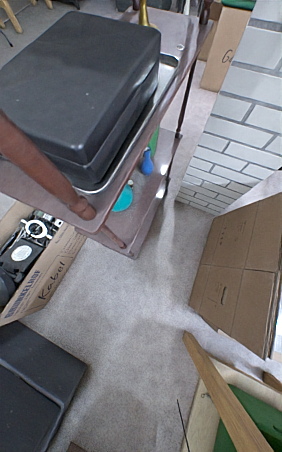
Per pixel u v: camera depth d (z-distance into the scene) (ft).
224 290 2.562
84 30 0.864
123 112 0.809
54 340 3.178
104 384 2.940
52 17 7.526
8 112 0.655
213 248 3.370
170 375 2.976
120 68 0.748
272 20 1.116
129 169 0.900
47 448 2.480
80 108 0.659
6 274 2.305
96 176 0.793
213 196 3.325
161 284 3.512
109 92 0.691
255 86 1.473
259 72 1.382
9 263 2.607
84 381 2.957
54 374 2.506
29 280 2.528
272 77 1.373
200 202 3.777
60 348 3.102
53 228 3.182
